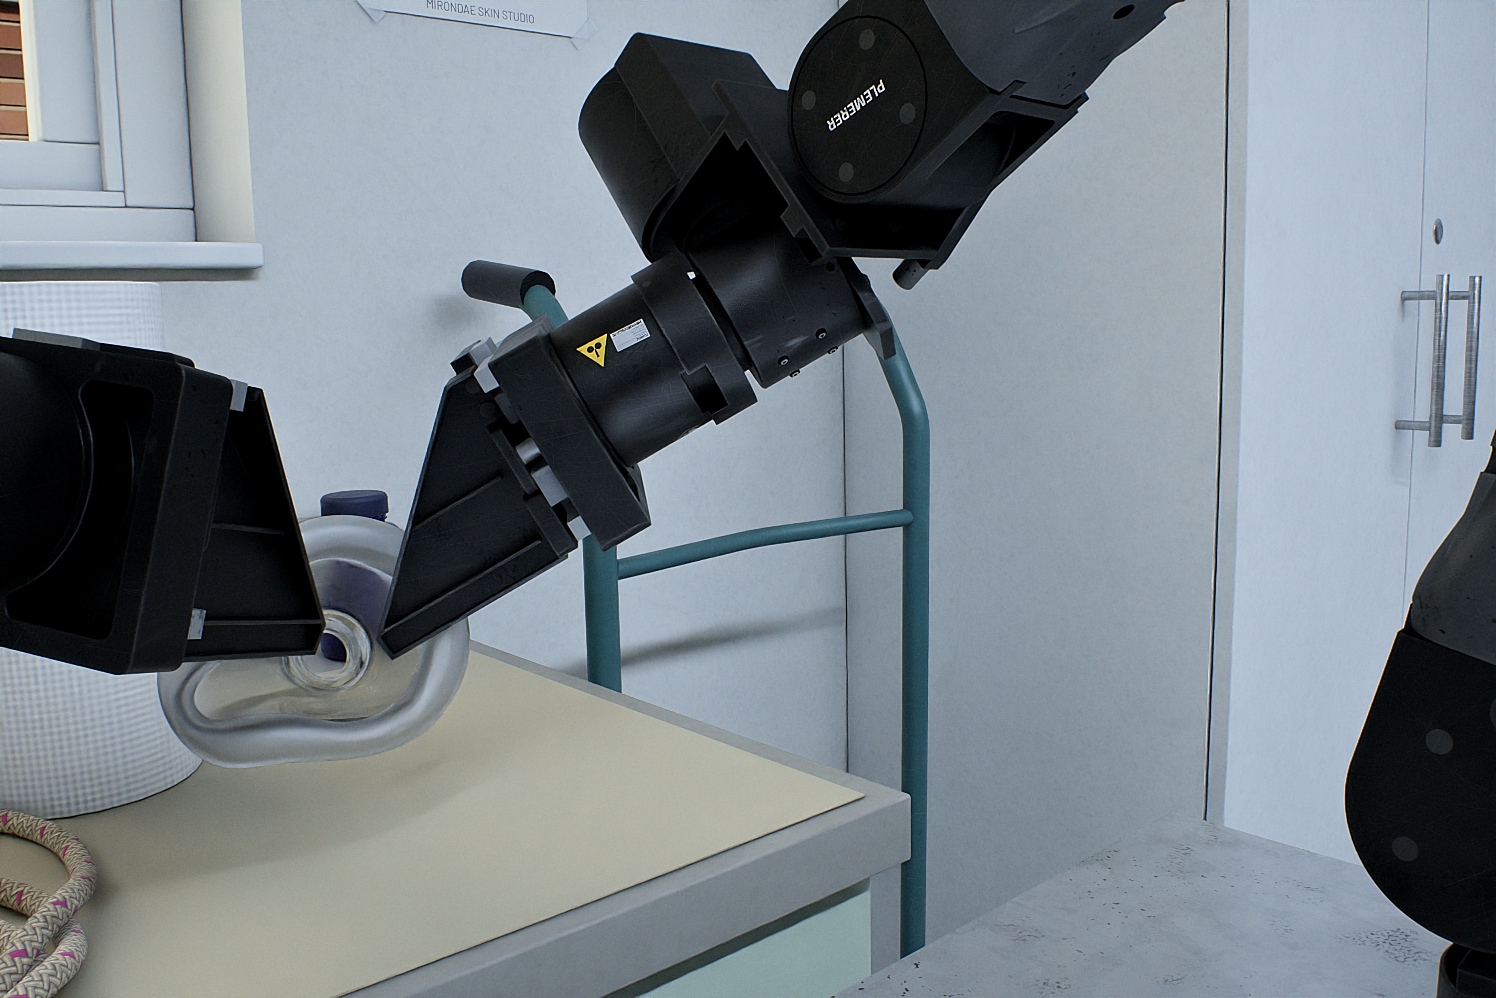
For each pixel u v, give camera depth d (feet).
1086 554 3.721
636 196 1.451
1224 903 1.568
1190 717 3.519
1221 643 3.426
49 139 3.094
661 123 1.421
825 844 1.644
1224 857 1.701
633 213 1.466
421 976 1.284
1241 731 3.490
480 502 1.417
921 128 1.202
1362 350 3.798
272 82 2.986
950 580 4.131
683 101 1.392
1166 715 3.577
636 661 3.907
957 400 4.021
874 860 1.714
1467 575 0.886
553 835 1.628
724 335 1.402
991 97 1.152
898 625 4.330
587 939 1.396
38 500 0.886
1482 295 4.481
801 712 4.420
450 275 3.356
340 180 3.126
